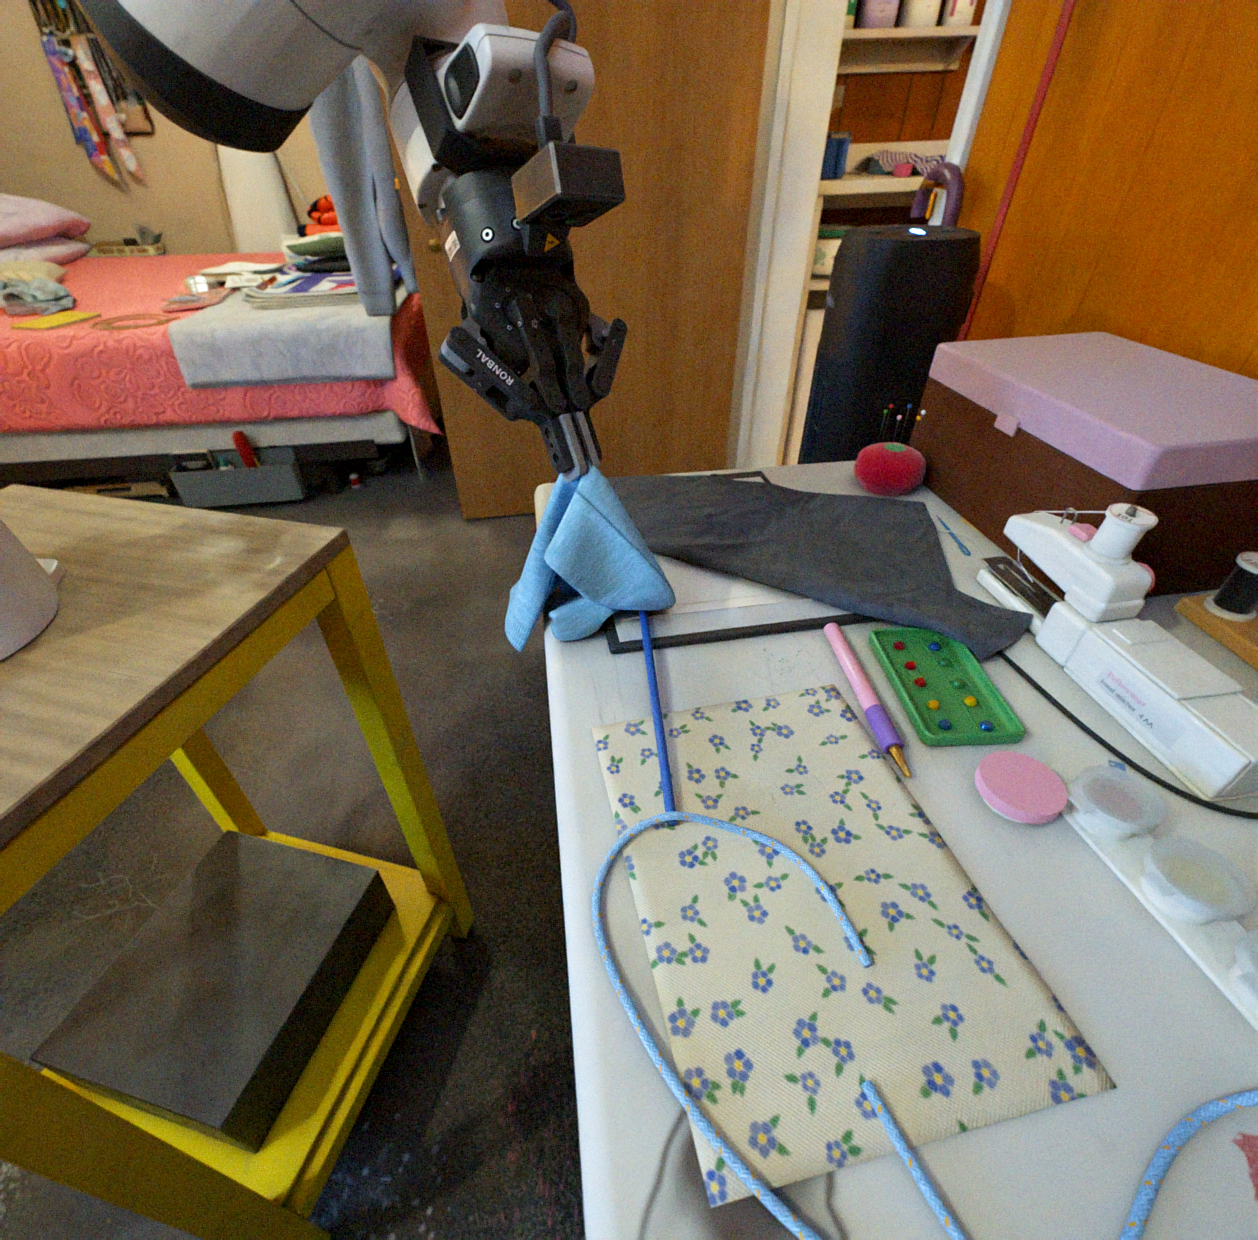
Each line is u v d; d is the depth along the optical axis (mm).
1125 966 270
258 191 3027
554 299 372
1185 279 581
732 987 264
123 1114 720
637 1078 241
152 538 550
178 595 481
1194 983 264
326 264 2331
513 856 1119
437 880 877
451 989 948
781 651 433
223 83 318
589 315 402
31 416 1905
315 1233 695
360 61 1370
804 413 2104
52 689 403
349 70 1429
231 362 1867
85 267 2756
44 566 500
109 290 2359
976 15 1767
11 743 368
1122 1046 247
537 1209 757
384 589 1777
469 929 998
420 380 2466
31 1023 931
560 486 401
